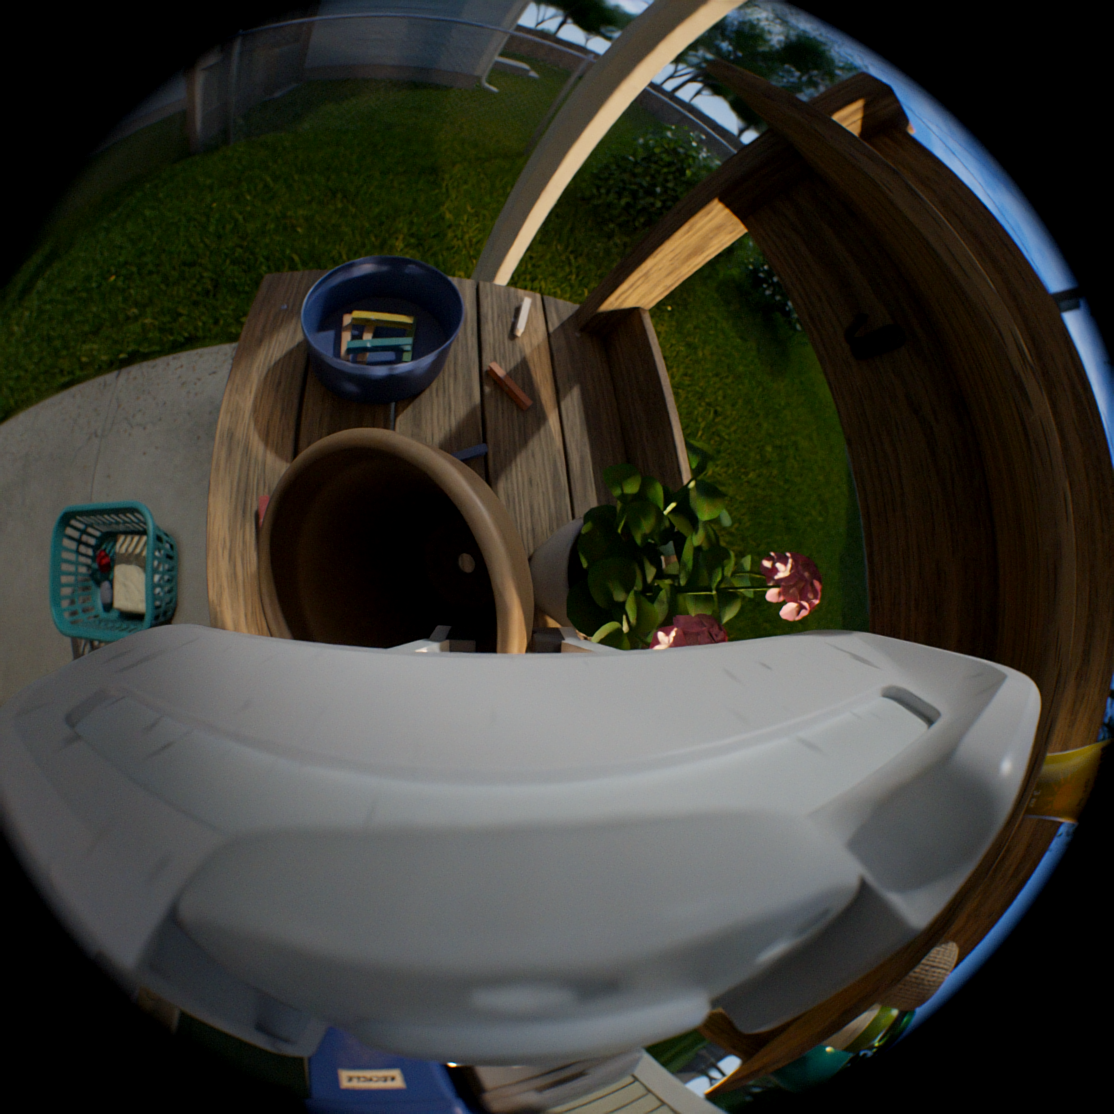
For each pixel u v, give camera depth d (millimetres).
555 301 448
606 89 210
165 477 729
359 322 297
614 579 246
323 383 292
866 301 143
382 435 87
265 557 108
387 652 63
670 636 150
